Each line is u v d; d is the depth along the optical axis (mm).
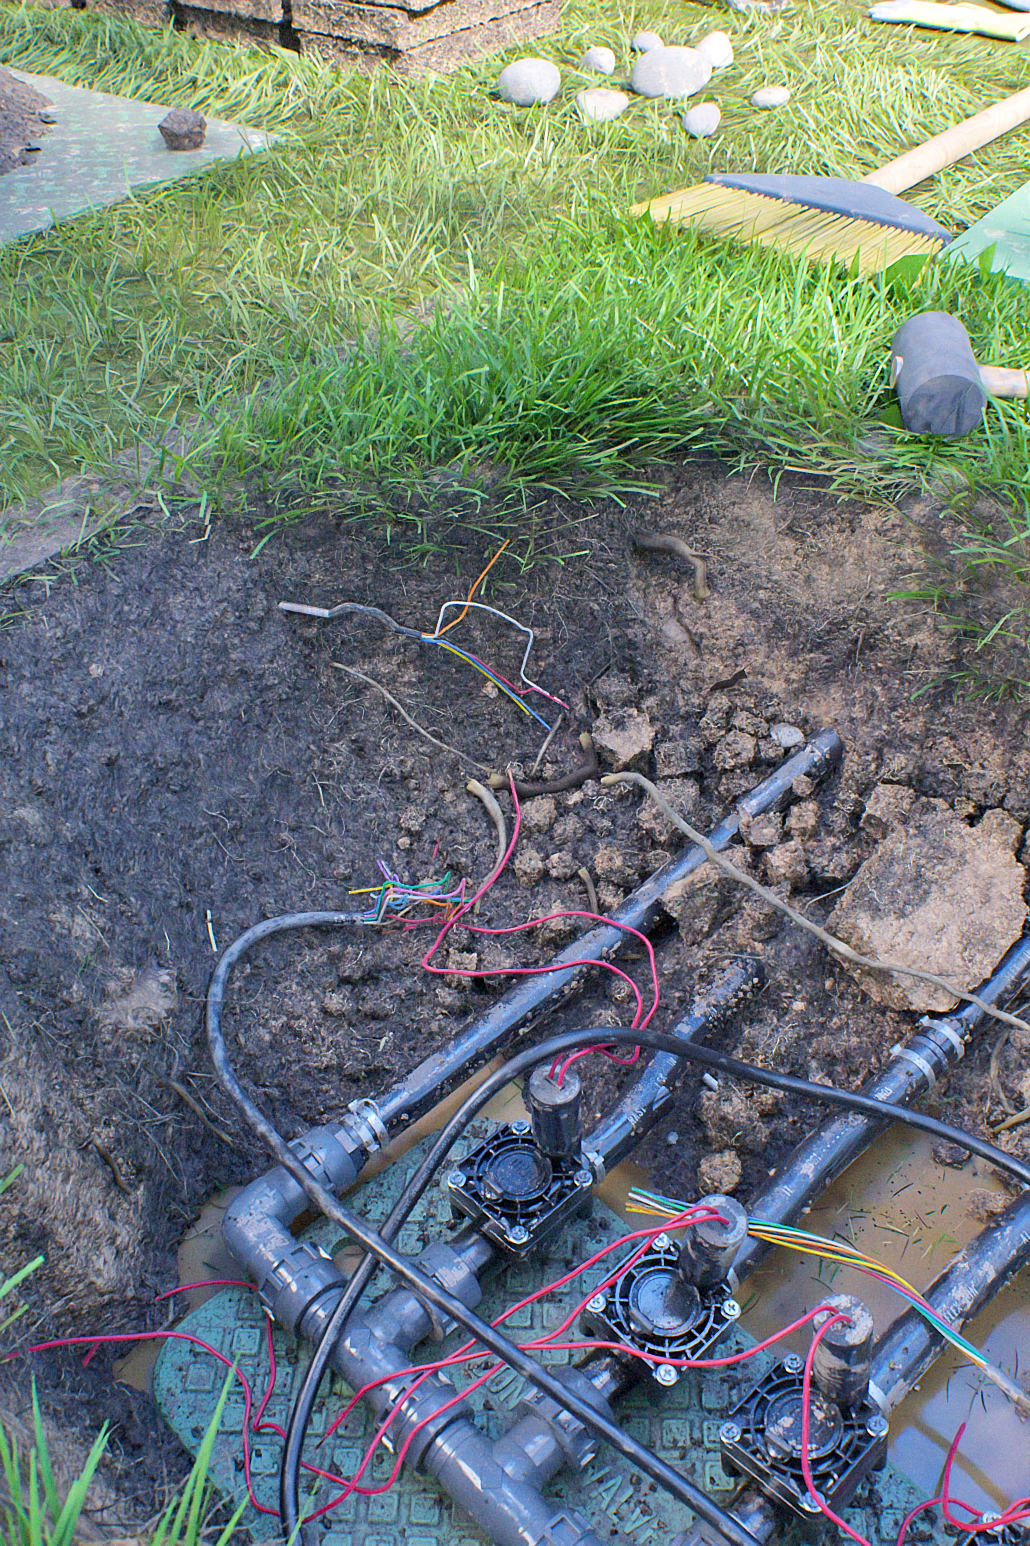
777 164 1642
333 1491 837
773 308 1317
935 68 2010
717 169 1703
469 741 1218
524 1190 904
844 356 1243
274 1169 958
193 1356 903
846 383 1229
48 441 1216
